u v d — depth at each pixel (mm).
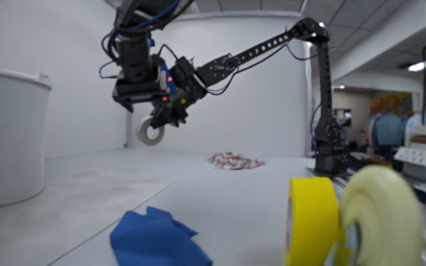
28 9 453
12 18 395
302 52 1134
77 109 821
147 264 178
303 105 1122
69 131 767
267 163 930
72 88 778
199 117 1223
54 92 666
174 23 1287
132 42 261
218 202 439
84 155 818
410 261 55
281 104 1145
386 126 3188
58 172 490
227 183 599
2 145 215
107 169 630
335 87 7686
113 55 265
